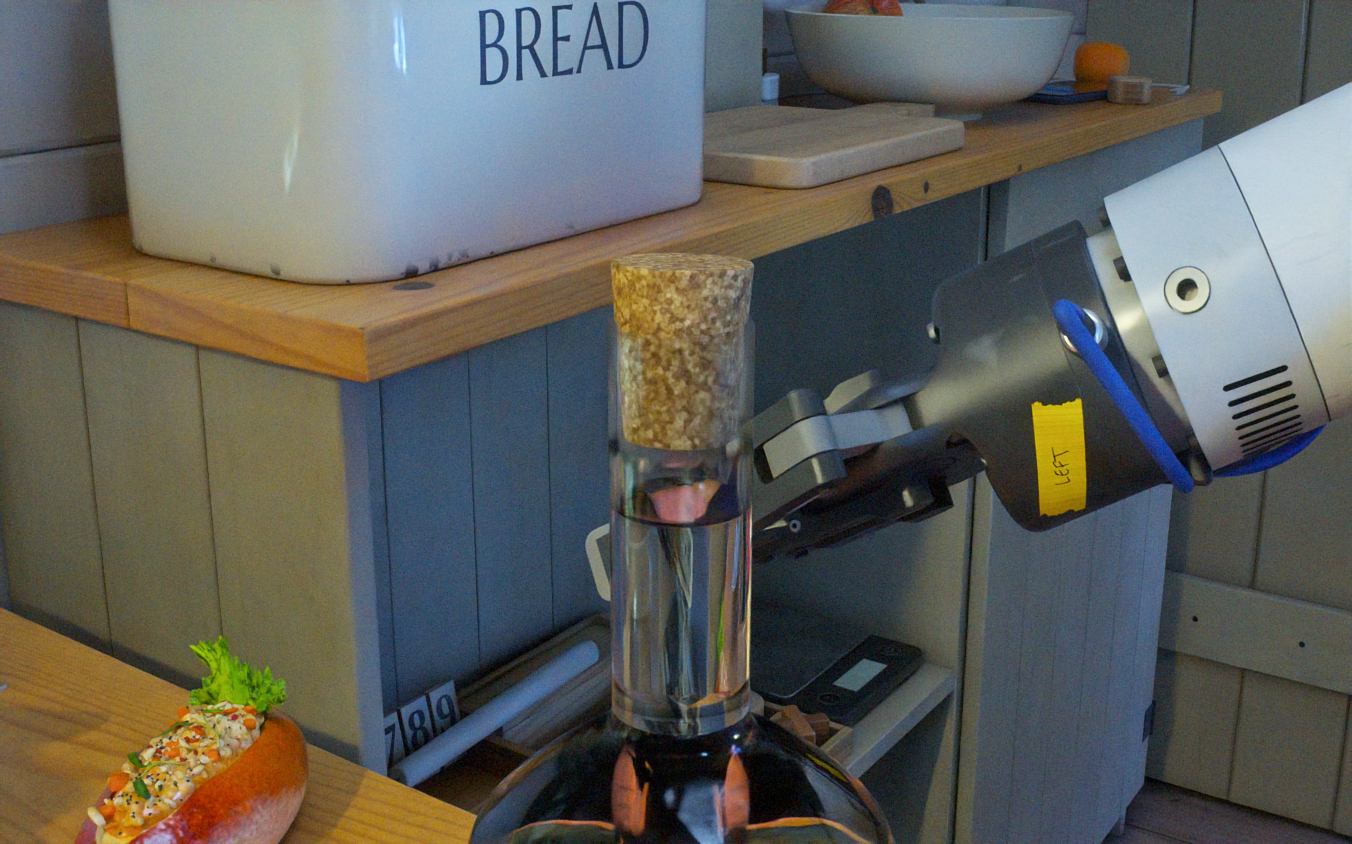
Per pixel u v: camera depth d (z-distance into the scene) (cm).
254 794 53.2
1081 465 41.1
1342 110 39.1
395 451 115.3
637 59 86.7
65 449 83.2
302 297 70.7
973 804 141.3
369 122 71.1
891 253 132.6
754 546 45.7
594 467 137.0
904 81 131.1
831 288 136.8
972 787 140.9
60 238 84.7
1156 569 182.2
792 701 128.6
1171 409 40.7
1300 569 189.5
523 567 130.5
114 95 91.6
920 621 138.9
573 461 134.2
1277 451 45.4
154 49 75.4
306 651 74.7
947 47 128.7
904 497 43.5
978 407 41.1
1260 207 38.8
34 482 85.8
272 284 73.3
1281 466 188.2
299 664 75.2
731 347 21.5
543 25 79.5
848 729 123.0
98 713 64.8
